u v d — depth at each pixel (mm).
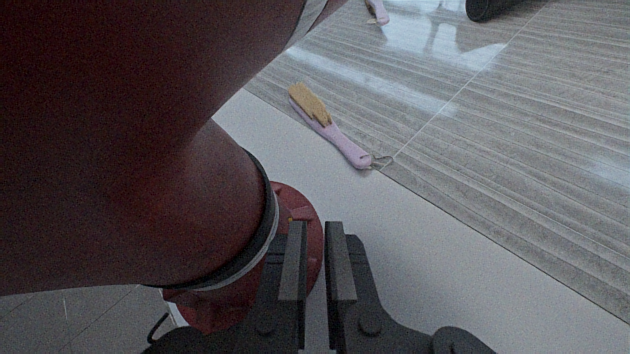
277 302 63
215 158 146
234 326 57
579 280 232
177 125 54
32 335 1140
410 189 322
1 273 62
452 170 327
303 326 64
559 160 308
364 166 339
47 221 54
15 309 1237
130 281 131
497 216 281
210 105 58
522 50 451
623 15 458
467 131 362
